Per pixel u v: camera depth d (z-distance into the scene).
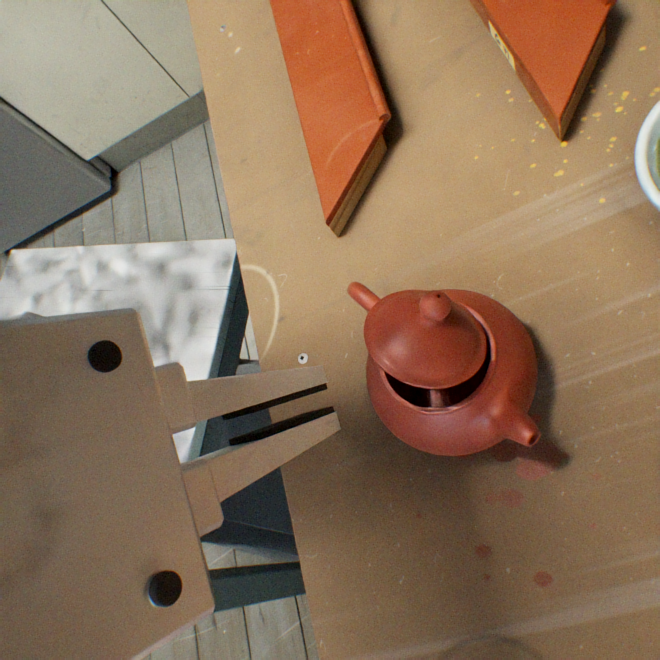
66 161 1.702
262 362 0.335
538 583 0.238
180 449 0.535
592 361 0.259
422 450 0.253
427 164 0.332
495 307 0.246
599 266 0.271
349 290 0.276
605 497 0.239
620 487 0.238
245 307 0.607
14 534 0.086
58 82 1.512
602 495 0.240
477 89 0.334
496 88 0.329
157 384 0.112
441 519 0.264
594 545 0.235
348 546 0.278
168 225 1.739
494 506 0.256
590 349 0.261
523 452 0.258
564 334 0.268
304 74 0.371
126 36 1.444
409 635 0.253
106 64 1.499
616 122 0.291
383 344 0.218
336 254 0.338
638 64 0.296
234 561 1.281
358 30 0.361
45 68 1.469
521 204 0.298
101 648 0.091
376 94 0.335
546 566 0.240
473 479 0.264
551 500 0.247
